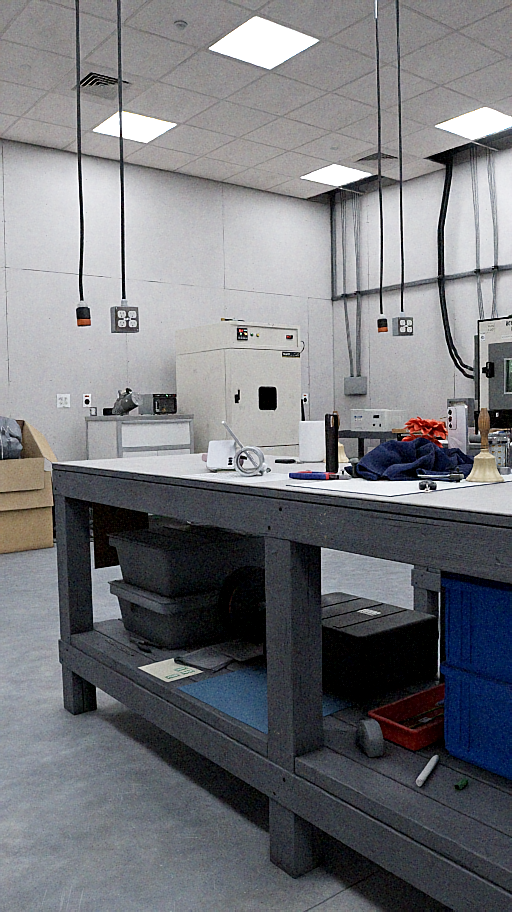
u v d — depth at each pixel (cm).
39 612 390.3
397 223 824.0
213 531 258.7
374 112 619.1
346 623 200.6
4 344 669.1
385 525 134.7
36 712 257.7
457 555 122.2
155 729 242.9
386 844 138.2
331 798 150.0
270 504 161.0
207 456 204.9
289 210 865.5
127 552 250.4
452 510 122.5
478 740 151.6
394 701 176.8
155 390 766.8
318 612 162.5
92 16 454.8
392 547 133.6
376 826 140.1
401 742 163.5
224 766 180.7
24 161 671.9
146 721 249.4
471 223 746.8
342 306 900.3
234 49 512.3
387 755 159.6
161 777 210.1
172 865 167.8
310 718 162.5
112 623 265.8
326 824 151.6
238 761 175.8
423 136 676.1
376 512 136.4
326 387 912.5
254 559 252.3
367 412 796.9
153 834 180.8
